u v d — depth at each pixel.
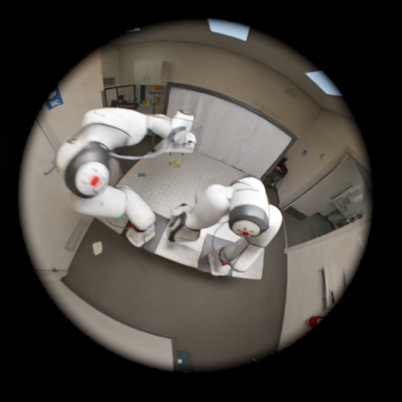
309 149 1.613
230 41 0.696
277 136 0.923
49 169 0.411
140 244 0.653
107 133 0.170
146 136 2.664
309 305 0.620
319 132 1.290
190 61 1.337
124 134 0.210
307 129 1.651
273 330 0.729
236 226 0.237
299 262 1.215
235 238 0.883
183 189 1.043
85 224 1.050
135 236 0.613
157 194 0.945
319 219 2.788
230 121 1.006
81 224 0.967
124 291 0.855
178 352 0.510
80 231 0.955
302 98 1.205
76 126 0.545
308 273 0.946
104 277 0.861
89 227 1.127
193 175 1.177
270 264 1.467
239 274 0.688
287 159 2.271
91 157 0.134
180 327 0.745
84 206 0.189
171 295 0.989
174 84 0.773
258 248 0.343
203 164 1.325
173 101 0.971
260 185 0.290
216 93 0.776
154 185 0.989
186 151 0.662
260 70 1.156
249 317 0.901
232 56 1.089
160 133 0.425
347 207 2.391
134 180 0.963
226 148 1.300
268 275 1.343
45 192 0.432
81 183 0.128
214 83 1.693
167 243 0.740
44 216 0.438
